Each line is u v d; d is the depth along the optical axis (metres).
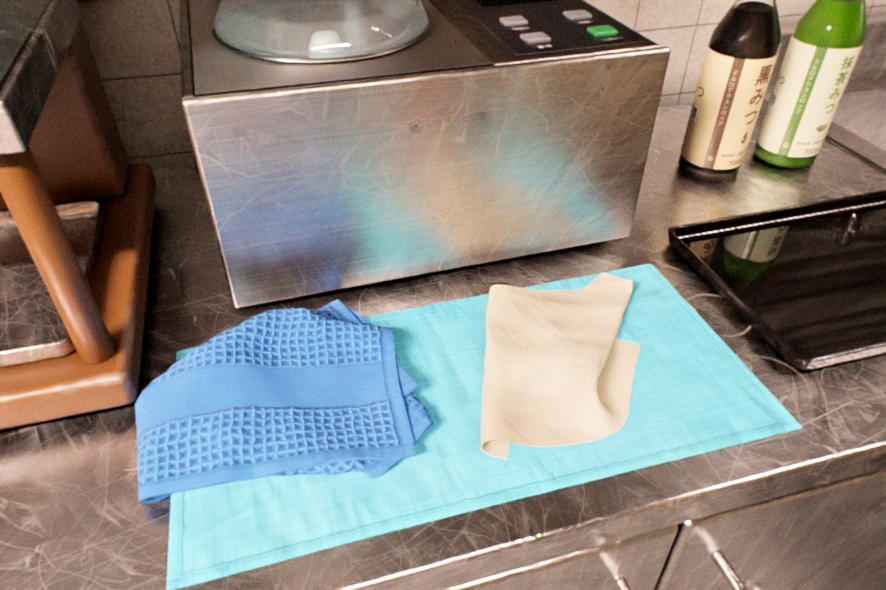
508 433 0.486
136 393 0.501
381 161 0.545
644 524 0.463
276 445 0.464
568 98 0.563
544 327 0.585
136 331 0.532
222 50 0.552
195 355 0.508
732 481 0.468
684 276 0.654
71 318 0.462
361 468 0.460
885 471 0.526
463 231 0.615
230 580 0.409
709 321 0.602
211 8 0.644
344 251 0.588
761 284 0.636
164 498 0.452
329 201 0.553
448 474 0.469
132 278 0.573
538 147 0.584
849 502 0.540
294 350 0.532
